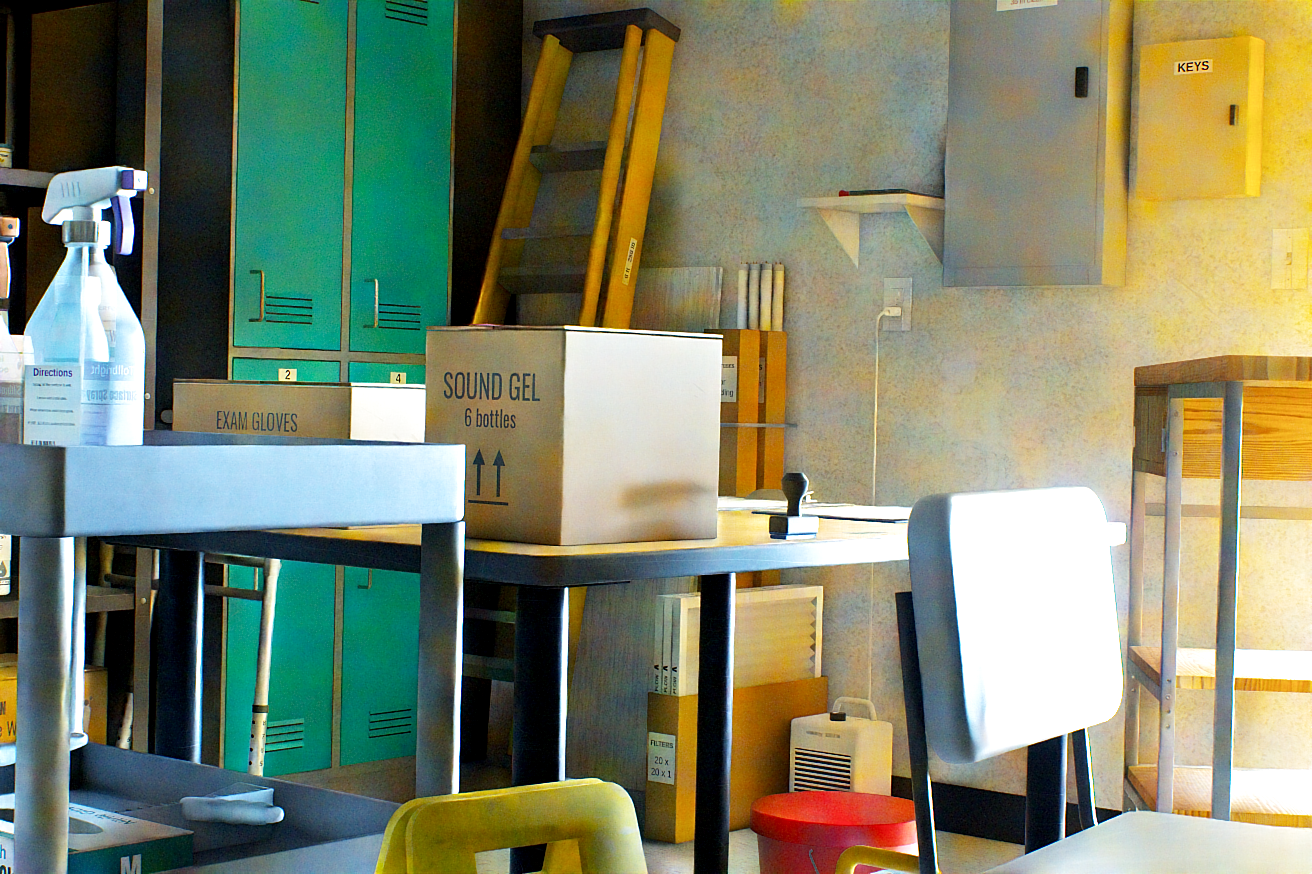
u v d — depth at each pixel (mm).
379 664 4668
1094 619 2449
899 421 4770
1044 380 4541
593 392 2173
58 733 1663
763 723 4693
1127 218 4417
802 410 4937
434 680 1978
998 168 4492
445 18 4757
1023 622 2280
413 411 2386
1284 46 4207
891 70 4785
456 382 2241
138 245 4518
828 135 4892
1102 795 4453
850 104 4854
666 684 4511
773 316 4924
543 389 2158
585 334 2162
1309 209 4174
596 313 5273
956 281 4560
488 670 4909
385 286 4647
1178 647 4346
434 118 4742
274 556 2253
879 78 4805
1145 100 4323
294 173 4447
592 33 5207
